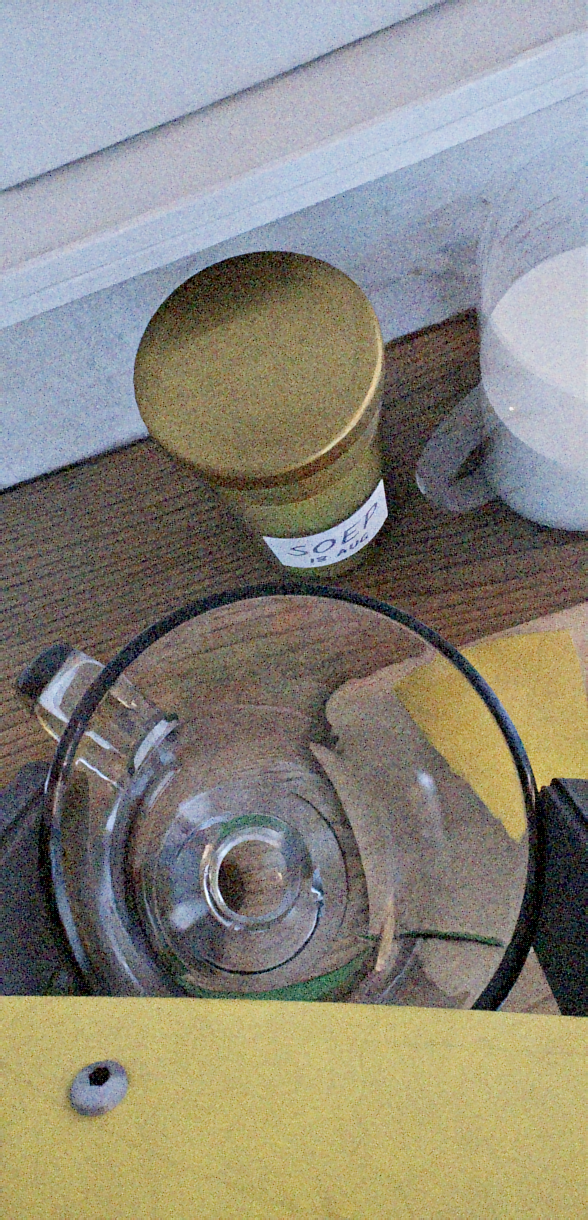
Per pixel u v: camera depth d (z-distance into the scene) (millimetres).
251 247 317
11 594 404
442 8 231
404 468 382
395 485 380
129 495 408
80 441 412
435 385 392
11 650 395
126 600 390
